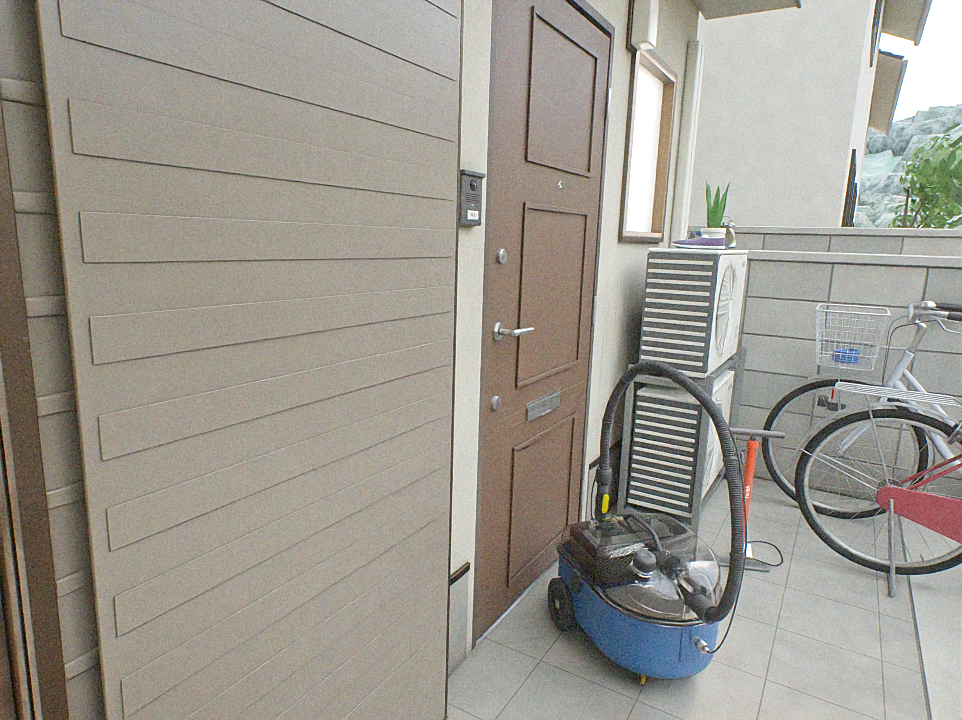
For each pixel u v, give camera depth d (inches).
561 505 96.86
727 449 63.09
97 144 29.02
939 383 116.82
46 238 28.86
